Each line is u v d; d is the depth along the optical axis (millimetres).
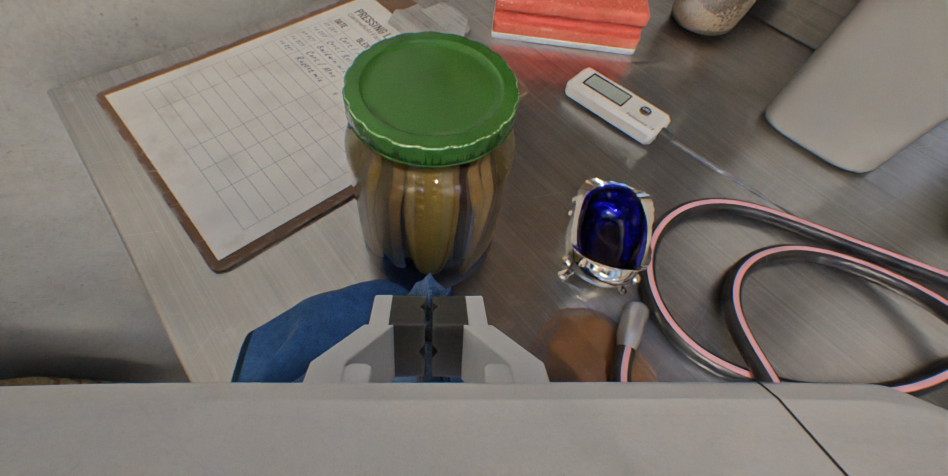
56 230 538
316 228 346
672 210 361
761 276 347
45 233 533
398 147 198
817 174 406
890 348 323
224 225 339
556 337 312
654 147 412
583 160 399
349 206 359
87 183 519
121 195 351
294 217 347
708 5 469
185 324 301
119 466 69
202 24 473
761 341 320
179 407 79
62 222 535
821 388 90
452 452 73
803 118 444
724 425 80
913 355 321
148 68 426
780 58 492
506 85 221
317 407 80
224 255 326
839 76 480
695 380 302
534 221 362
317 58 443
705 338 318
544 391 86
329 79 429
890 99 464
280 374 273
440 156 200
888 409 85
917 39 438
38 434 74
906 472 74
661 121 405
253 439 73
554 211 368
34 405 79
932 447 78
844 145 427
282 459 70
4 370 643
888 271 337
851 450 76
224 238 333
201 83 416
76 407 78
